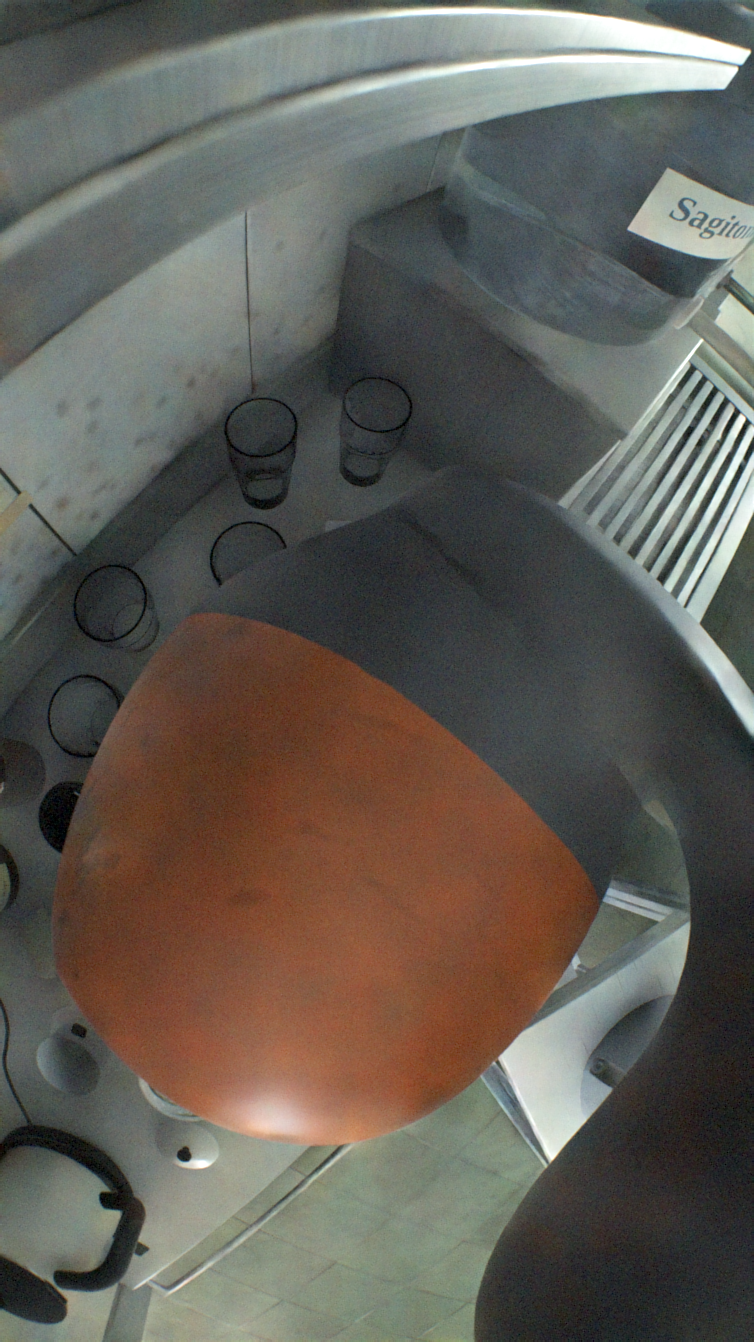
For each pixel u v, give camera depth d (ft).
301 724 0.279
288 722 0.280
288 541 1.952
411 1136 4.033
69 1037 1.304
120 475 1.470
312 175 0.198
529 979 0.307
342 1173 3.826
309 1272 3.437
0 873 1.419
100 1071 1.309
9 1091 1.340
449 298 1.341
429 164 1.362
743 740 0.282
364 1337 3.225
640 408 1.362
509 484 0.356
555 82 0.239
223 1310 3.072
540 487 1.759
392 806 0.272
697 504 2.375
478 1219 3.896
